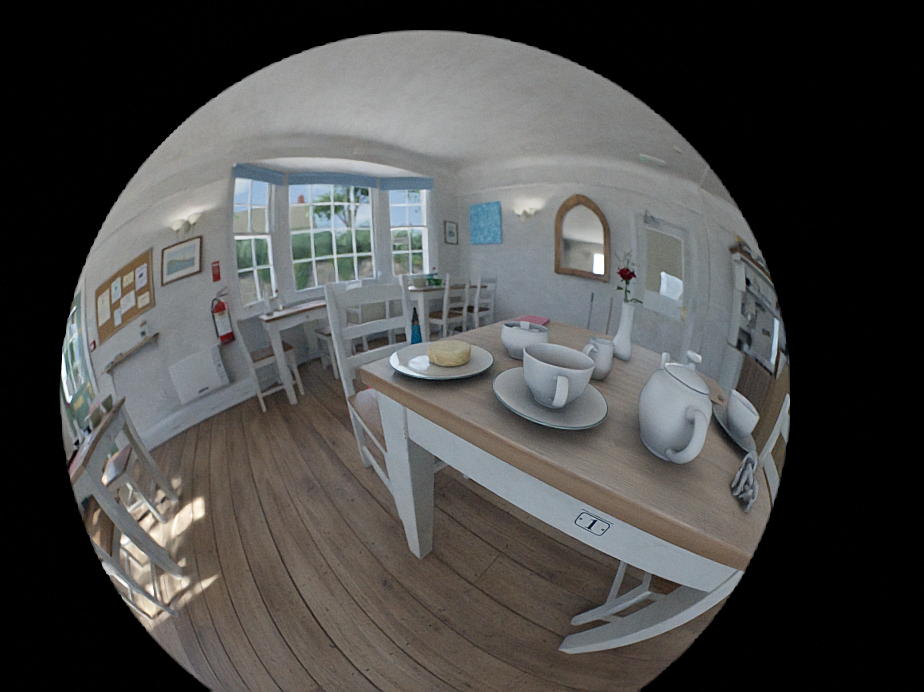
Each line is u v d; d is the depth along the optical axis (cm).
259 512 84.0
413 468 44.1
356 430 100.5
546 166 162.6
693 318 116.7
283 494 96.1
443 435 31.9
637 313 179.6
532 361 21.6
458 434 25.6
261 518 81.3
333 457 121.9
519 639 38.8
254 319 180.2
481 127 116.6
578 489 16.2
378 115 93.7
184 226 74.6
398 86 50.6
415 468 44.6
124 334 61.0
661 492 11.5
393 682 27.3
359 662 33.4
